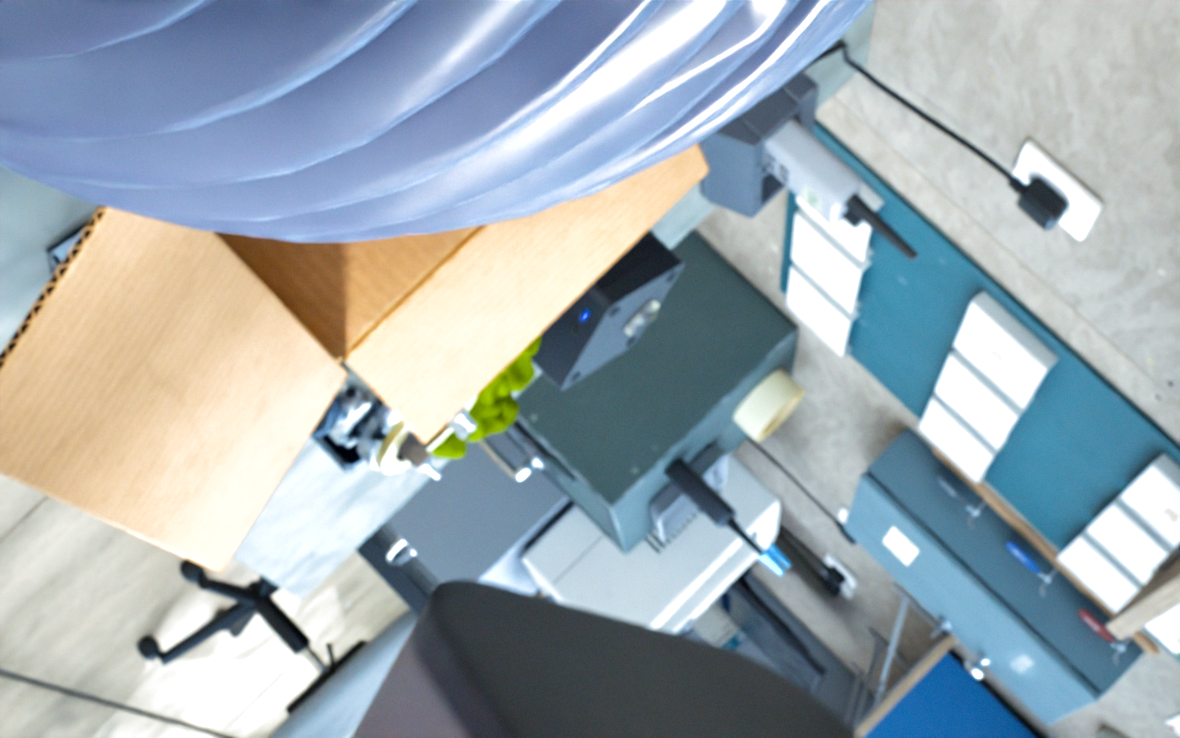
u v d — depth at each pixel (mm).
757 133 1509
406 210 269
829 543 3946
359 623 5933
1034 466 2345
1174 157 1460
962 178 1836
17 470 635
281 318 778
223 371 752
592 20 236
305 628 5500
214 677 5169
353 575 5467
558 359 1631
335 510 1579
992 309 2000
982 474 2490
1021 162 1669
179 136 254
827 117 2007
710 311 2788
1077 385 1999
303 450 1410
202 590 4550
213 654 5004
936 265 2065
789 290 2556
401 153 253
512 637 73
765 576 5110
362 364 900
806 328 2749
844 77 1777
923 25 1641
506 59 243
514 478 3053
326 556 1658
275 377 806
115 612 4211
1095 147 1556
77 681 4358
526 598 78
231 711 5561
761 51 267
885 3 1669
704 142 1544
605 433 2750
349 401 1320
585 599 3184
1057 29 1453
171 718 5184
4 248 889
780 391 2856
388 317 893
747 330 2776
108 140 260
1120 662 2600
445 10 232
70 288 604
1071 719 3358
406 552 3469
